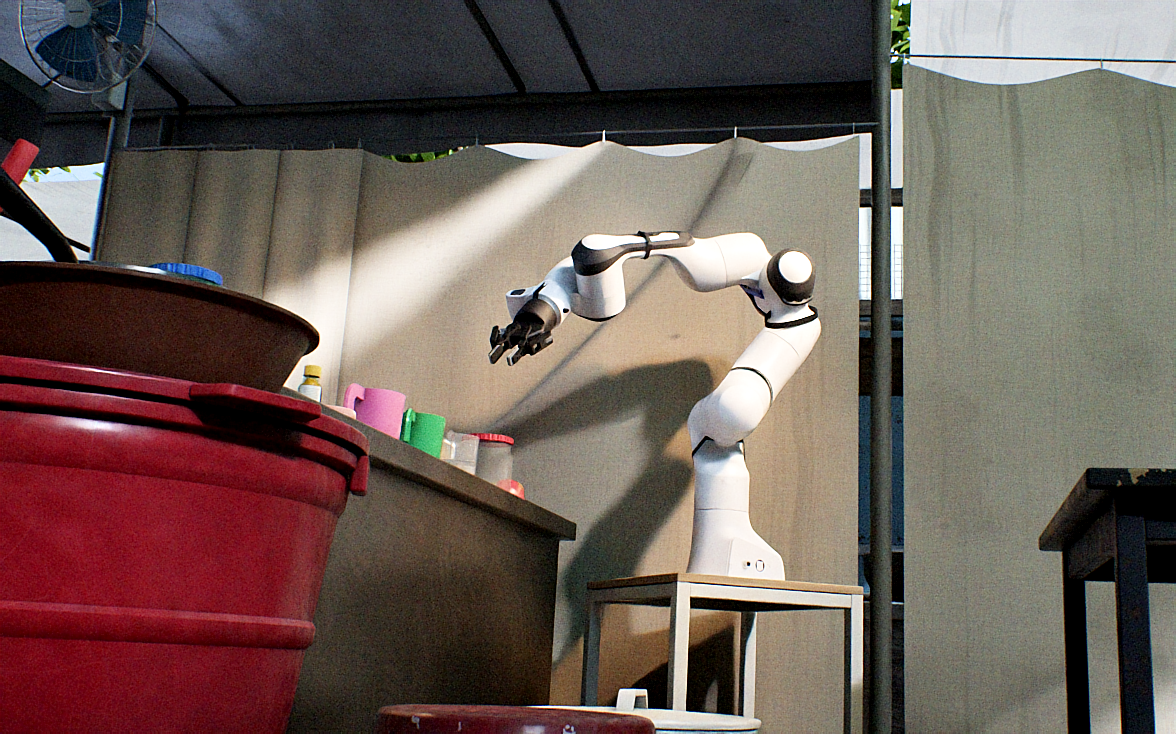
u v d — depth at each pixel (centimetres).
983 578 270.2
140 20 324.7
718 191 306.5
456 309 311.5
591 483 291.6
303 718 158.9
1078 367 278.6
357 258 319.0
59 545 80.6
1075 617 202.7
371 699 179.5
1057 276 284.2
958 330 284.5
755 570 248.1
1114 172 288.6
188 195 327.6
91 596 81.4
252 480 89.0
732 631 280.3
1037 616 266.6
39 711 79.5
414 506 195.7
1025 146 292.6
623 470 291.7
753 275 268.1
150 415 83.1
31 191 576.9
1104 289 282.2
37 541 80.1
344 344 313.2
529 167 316.6
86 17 325.6
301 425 92.1
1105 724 258.4
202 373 97.5
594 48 418.7
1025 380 278.8
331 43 422.6
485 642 229.5
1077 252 285.3
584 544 289.1
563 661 284.5
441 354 309.4
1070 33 377.3
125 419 83.0
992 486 274.3
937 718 266.1
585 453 293.3
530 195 314.5
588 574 287.9
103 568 81.8
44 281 92.1
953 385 281.7
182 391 84.1
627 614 284.5
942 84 300.7
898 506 530.2
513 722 122.0
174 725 84.8
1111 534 151.6
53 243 92.8
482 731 121.5
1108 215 286.4
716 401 249.1
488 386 307.2
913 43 393.3
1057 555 269.0
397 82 448.4
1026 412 277.1
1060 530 181.9
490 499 222.9
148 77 458.2
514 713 132.4
